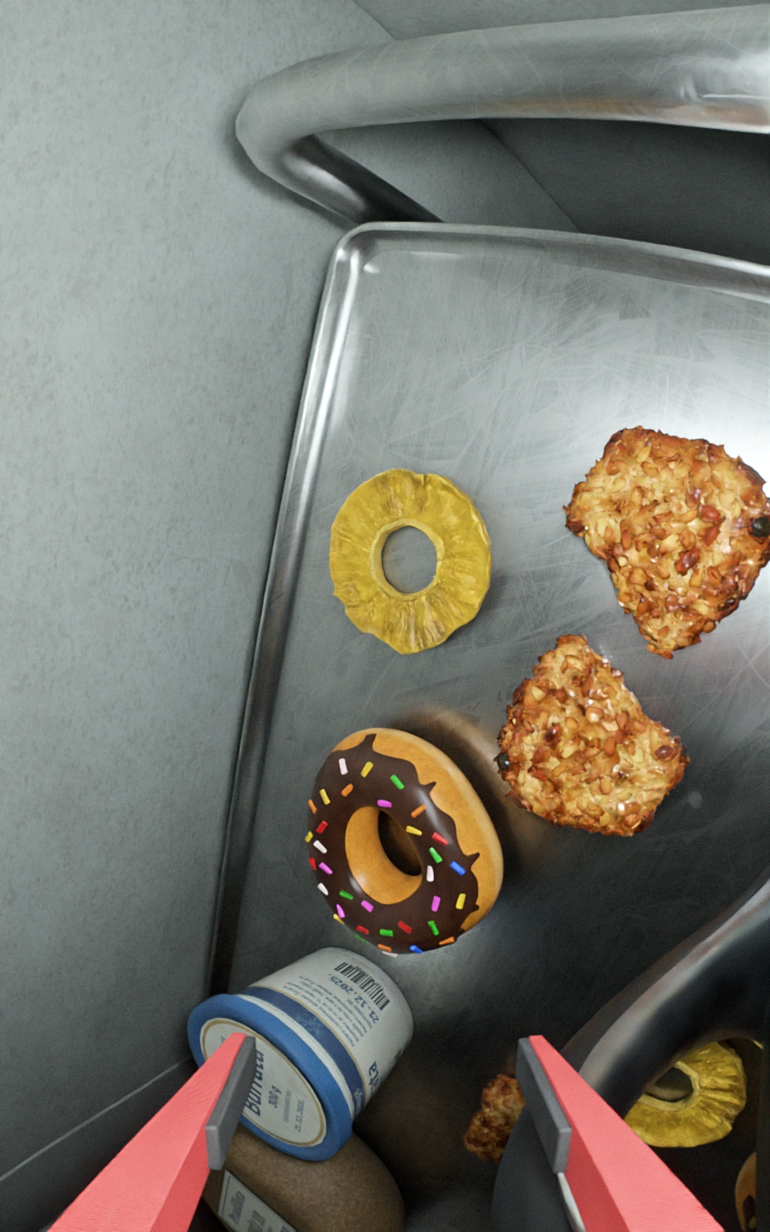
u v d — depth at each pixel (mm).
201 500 368
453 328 254
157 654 381
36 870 352
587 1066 107
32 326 249
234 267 323
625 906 239
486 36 117
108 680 356
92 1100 468
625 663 231
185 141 265
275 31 269
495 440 250
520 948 270
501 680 262
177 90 247
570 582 240
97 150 233
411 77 131
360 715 308
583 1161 64
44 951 374
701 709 215
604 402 223
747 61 88
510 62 116
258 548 421
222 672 434
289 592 323
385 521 280
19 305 239
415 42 128
